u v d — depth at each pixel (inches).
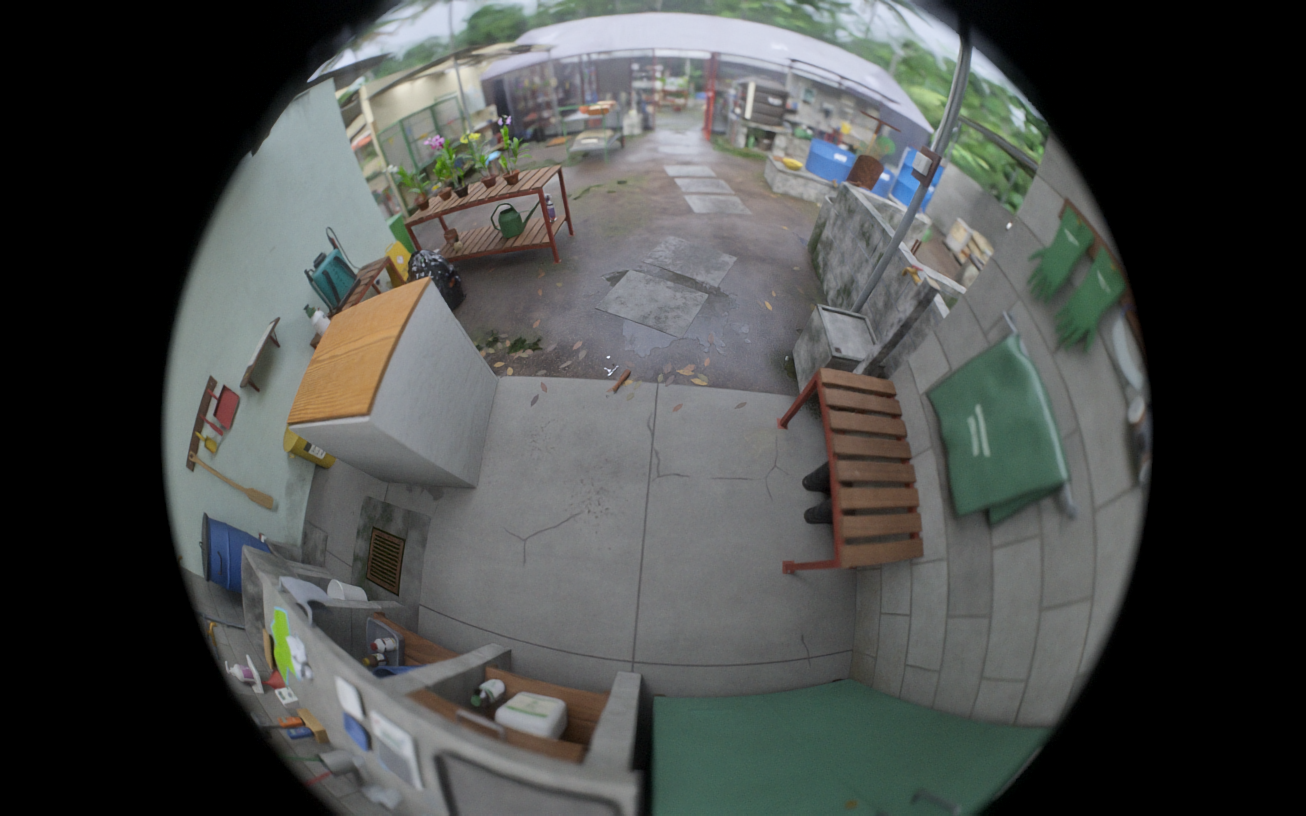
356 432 28.96
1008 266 14.59
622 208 96.16
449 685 23.29
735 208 98.06
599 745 18.64
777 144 137.90
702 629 44.45
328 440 30.91
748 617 45.10
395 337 30.44
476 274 81.39
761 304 73.92
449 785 8.55
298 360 43.31
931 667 21.31
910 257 40.34
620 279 77.25
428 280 35.50
